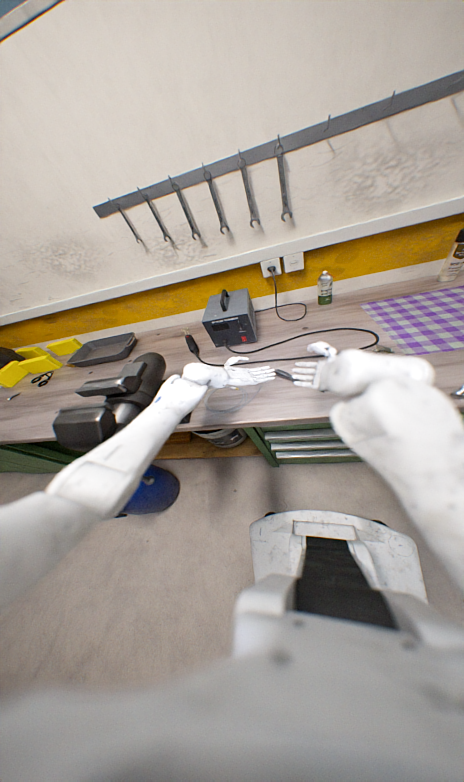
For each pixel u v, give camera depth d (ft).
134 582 3.623
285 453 3.506
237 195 2.718
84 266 3.539
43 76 2.032
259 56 1.911
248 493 4.211
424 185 2.586
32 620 3.585
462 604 2.656
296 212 2.846
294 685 0.288
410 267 3.391
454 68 1.930
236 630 0.645
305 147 2.358
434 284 3.254
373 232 2.912
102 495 0.954
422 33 1.800
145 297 3.990
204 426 2.355
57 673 3.071
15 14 1.784
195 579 3.456
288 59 1.919
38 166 2.552
